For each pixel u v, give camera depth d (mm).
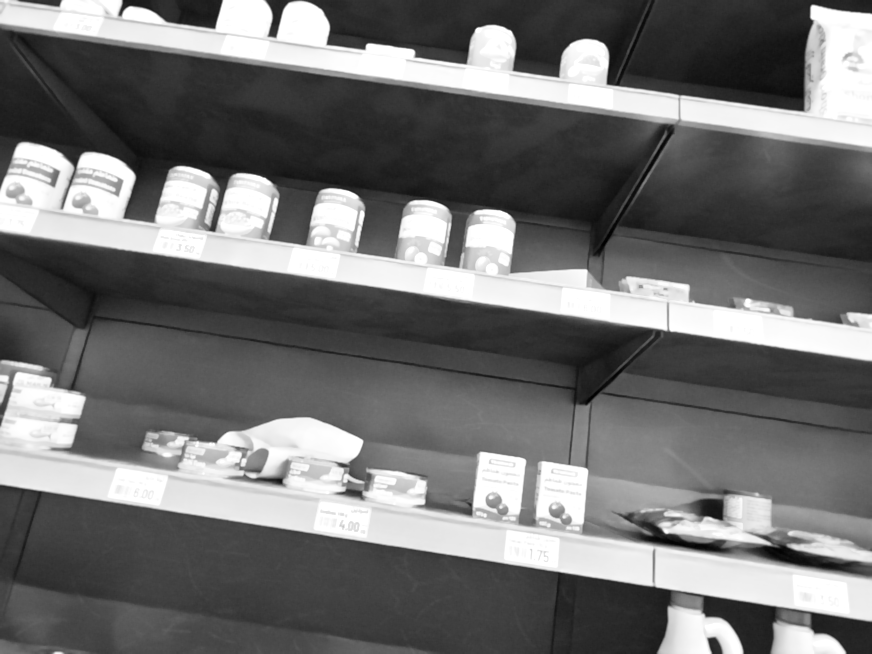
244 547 998
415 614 978
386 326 989
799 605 637
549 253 1137
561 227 1155
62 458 664
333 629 970
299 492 660
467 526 654
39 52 866
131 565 988
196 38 799
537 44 1187
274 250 728
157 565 989
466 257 786
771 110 788
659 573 643
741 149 839
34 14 803
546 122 846
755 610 989
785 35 1069
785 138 783
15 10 805
